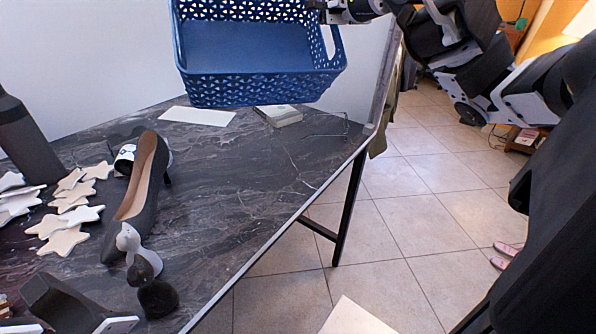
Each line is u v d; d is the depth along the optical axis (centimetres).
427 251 145.4
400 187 186.7
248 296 123.0
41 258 47.0
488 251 146.6
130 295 42.4
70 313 20.6
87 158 70.3
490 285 130.9
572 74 21.2
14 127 52.5
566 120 16.4
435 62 38.4
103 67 79.4
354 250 144.5
